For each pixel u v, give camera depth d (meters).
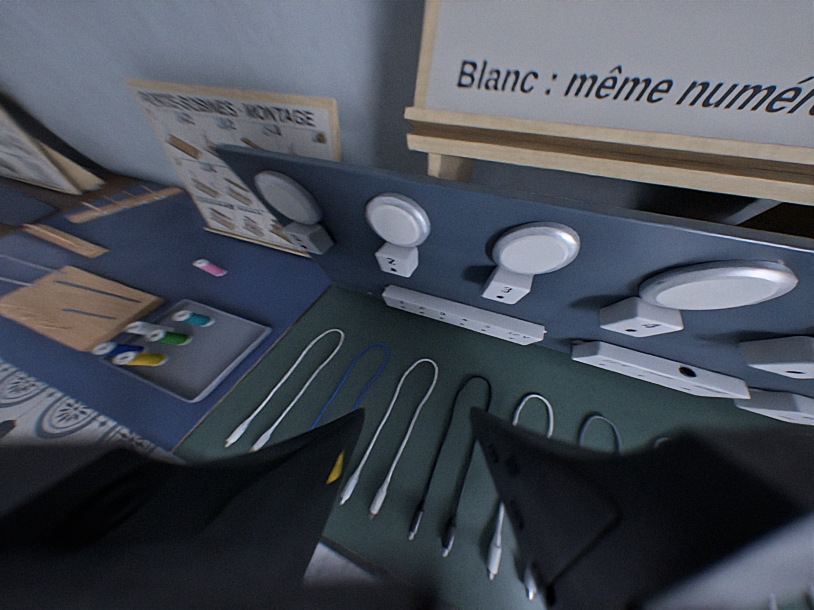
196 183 0.440
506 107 0.137
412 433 0.283
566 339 0.294
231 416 0.294
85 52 0.347
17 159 0.602
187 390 0.310
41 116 0.562
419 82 0.142
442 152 0.163
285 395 0.310
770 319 0.145
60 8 0.297
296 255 0.482
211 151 0.375
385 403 0.304
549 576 0.053
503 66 0.126
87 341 0.342
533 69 0.123
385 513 0.238
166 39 0.290
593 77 0.118
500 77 0.129
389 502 0.243
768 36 0.095
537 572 0.058
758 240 0.103
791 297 0.125
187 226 0.544
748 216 0.263
